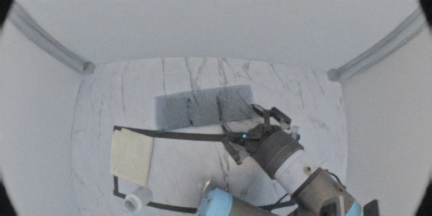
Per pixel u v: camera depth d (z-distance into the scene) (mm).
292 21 215
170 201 279
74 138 301
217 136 325
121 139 309
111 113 330
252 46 318
